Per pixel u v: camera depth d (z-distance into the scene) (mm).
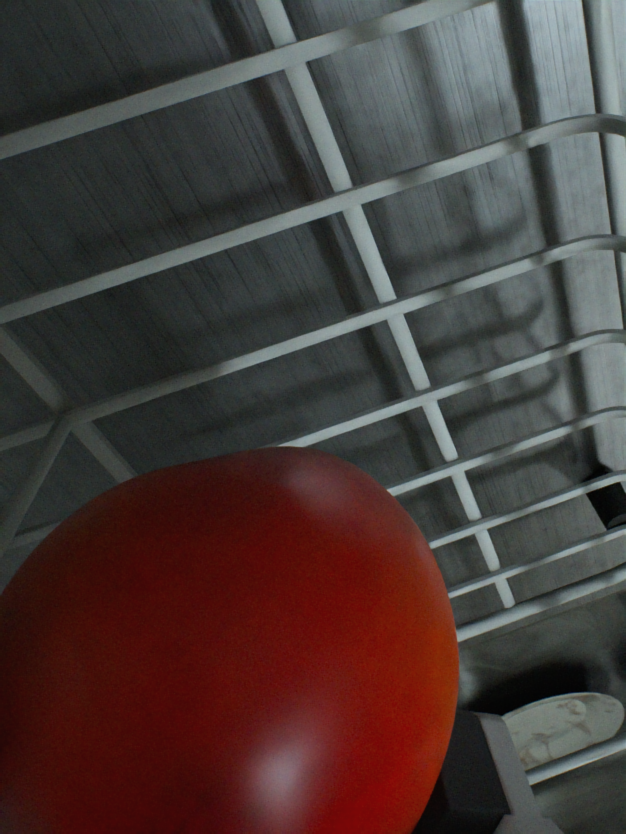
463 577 251
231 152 142
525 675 703
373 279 145
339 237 160
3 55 123
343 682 61
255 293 163
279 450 82
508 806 82
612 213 147
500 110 151
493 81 147
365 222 137
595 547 261
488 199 163
